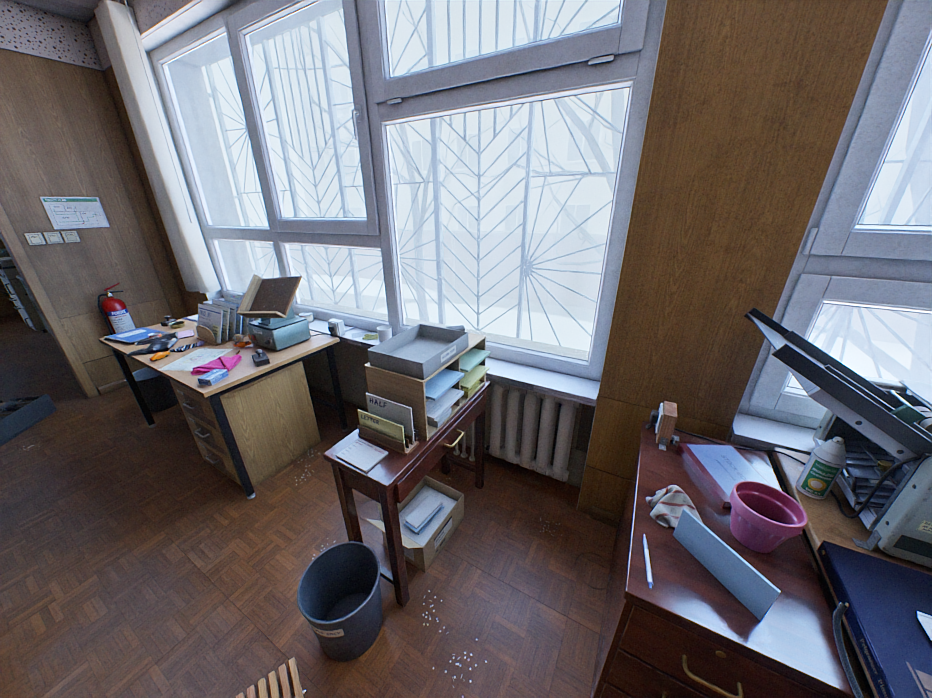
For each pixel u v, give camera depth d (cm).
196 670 111.4
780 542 76.1
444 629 123.0
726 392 118.3
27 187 228.8
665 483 100.1
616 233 128.2
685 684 74.0
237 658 114.7
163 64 233.6
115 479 192.6
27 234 232.2
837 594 66.8
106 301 267.3
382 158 168.2
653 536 83.9
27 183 228.4
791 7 80.3
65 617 125.7
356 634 108.9
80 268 259.2
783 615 66.8
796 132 87.6
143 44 221.0
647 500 93.0
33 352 370.7
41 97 226.2
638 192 110.2
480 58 128.0
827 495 91.1
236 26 182.1
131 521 166.2
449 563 146.3
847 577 67.0
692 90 94.8
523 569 143.6
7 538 156.6
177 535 159.1
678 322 118.1
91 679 108.6
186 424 242.8
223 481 191.3
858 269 98.9
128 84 214.9
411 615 127.4
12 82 214.4
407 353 130.3
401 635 121.3
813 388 76.4
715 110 94.0
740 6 84.5
